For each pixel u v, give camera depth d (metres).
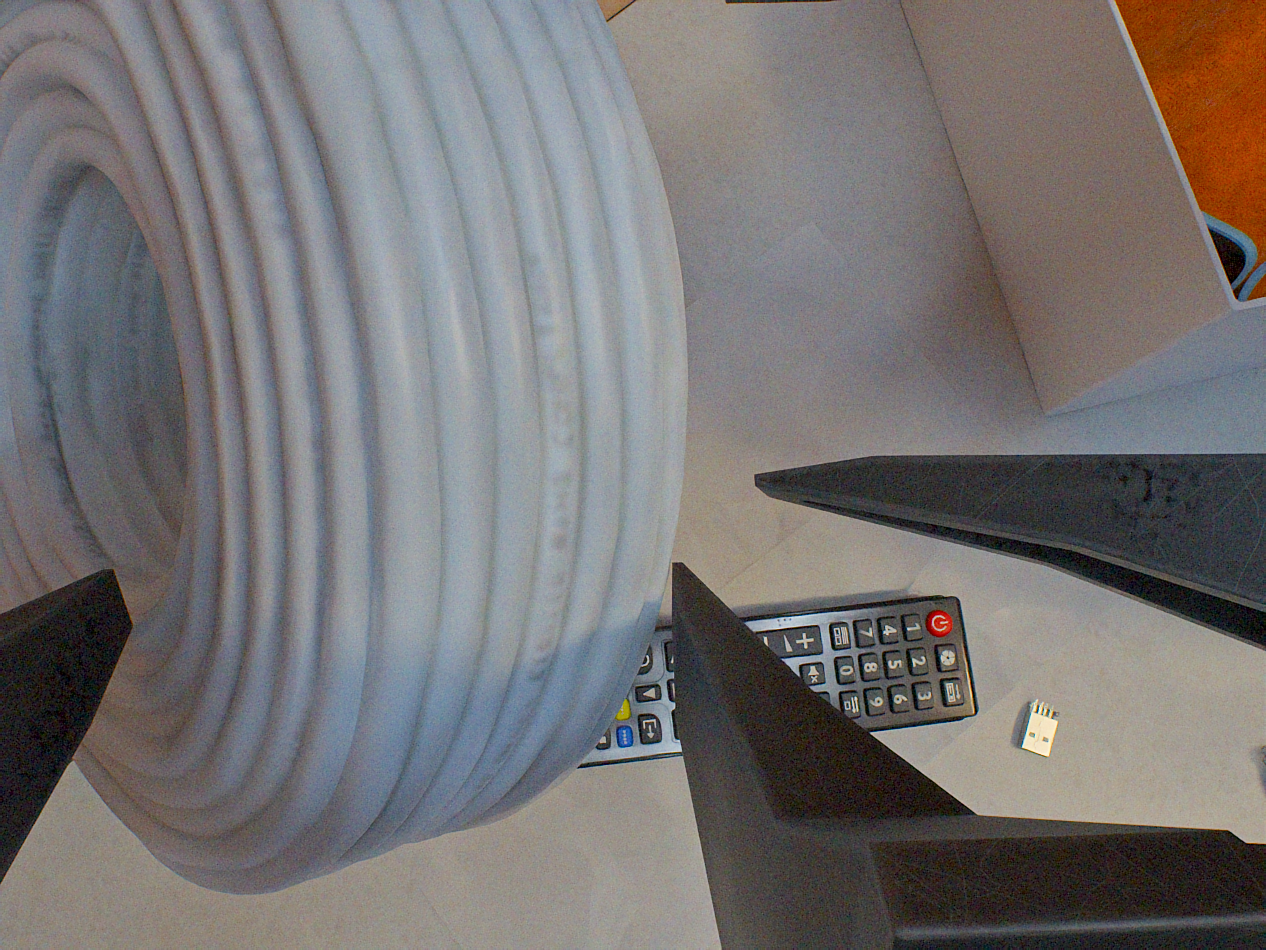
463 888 0.334
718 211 0.395
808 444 0.375
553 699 0.112
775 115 0.406
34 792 0.108
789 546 0.366
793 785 0.075
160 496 0.166
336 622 0.091
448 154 0.084
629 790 0.344
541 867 0.337
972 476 0.099
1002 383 0.386
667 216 0.112
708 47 0.411
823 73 0.412
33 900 0.325
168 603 0.119
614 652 0.110
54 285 0.154
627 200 0.095
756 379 0.380
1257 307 0.268
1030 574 0.369
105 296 0.161
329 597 0.091
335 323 0.083
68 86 0.118
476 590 0.092
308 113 0.079
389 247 0.080
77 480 0.158
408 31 0.084
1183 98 0.336
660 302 0.101
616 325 0.096
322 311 0.082
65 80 0.110
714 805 0.096
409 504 0.085
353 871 0.333
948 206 0.401
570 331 0.092
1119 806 0.353
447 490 0.087
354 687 0.095
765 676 0.093
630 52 0.408
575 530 0.100
